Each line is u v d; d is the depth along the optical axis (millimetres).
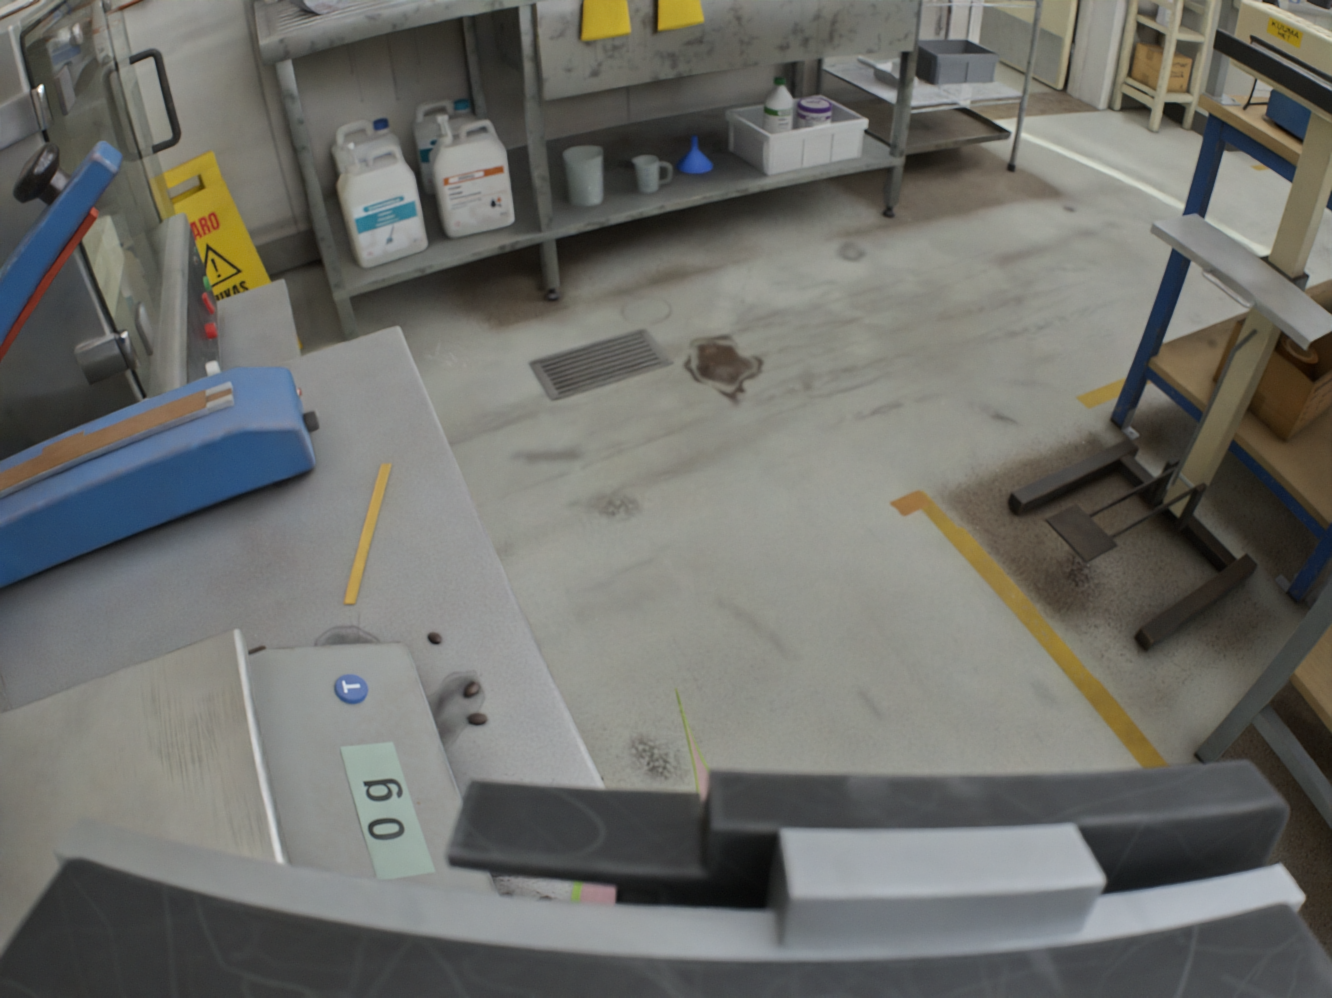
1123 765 1300
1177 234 1230
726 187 2314
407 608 525
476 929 51
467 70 2327
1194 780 60
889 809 58
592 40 1824
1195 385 1668
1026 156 3038
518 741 460
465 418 1973
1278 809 56
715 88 2758
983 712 1396
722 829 56
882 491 1771
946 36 2917
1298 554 1597
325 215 1855
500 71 2411
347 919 51
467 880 368
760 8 1928
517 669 493
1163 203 2813
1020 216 2658
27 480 518
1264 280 1143
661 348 2133
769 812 58
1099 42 3335
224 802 344
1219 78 1254
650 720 1415
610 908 54
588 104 2613
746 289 2325
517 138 2592
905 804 59
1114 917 52
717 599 1589
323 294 2404
